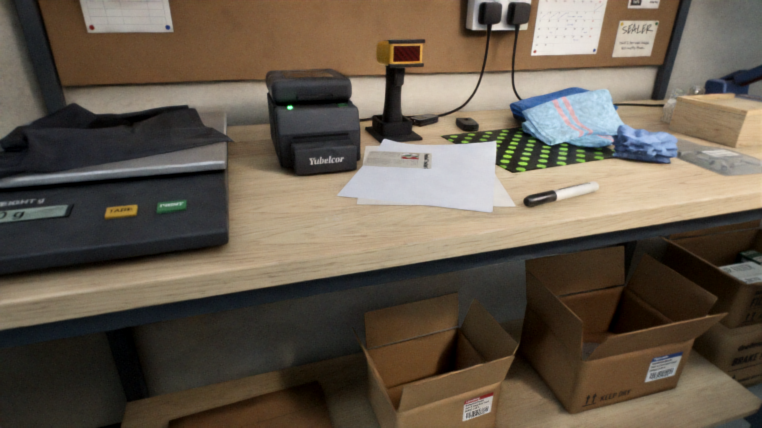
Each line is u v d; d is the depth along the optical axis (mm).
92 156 556
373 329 1078
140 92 912
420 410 942
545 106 933
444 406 965
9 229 445
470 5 1010
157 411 1100
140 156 565
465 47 1064
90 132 590
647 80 1287
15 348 1050
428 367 1186
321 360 1346
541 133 886
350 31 970
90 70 857
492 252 598
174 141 628
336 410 1107
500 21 999
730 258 1644
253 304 519
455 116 1093
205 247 494
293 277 480
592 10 1123
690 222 696
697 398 1152
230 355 1239
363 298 1298
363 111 1070
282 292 525
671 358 1116
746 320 1355
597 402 1110
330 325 1302
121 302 434
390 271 560
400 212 583
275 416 1066
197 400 1131
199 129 677
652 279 1236
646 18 1182
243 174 707
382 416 1028
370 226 545
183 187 525
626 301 1309
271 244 502
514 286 1465
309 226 543
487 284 1425
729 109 863
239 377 1279
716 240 1584
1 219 455
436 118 1021
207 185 532
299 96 714
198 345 1195
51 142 558
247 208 590
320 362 1254
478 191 646
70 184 528
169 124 684
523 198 629
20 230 445
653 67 1274
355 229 537
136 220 470
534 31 1100
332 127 721
